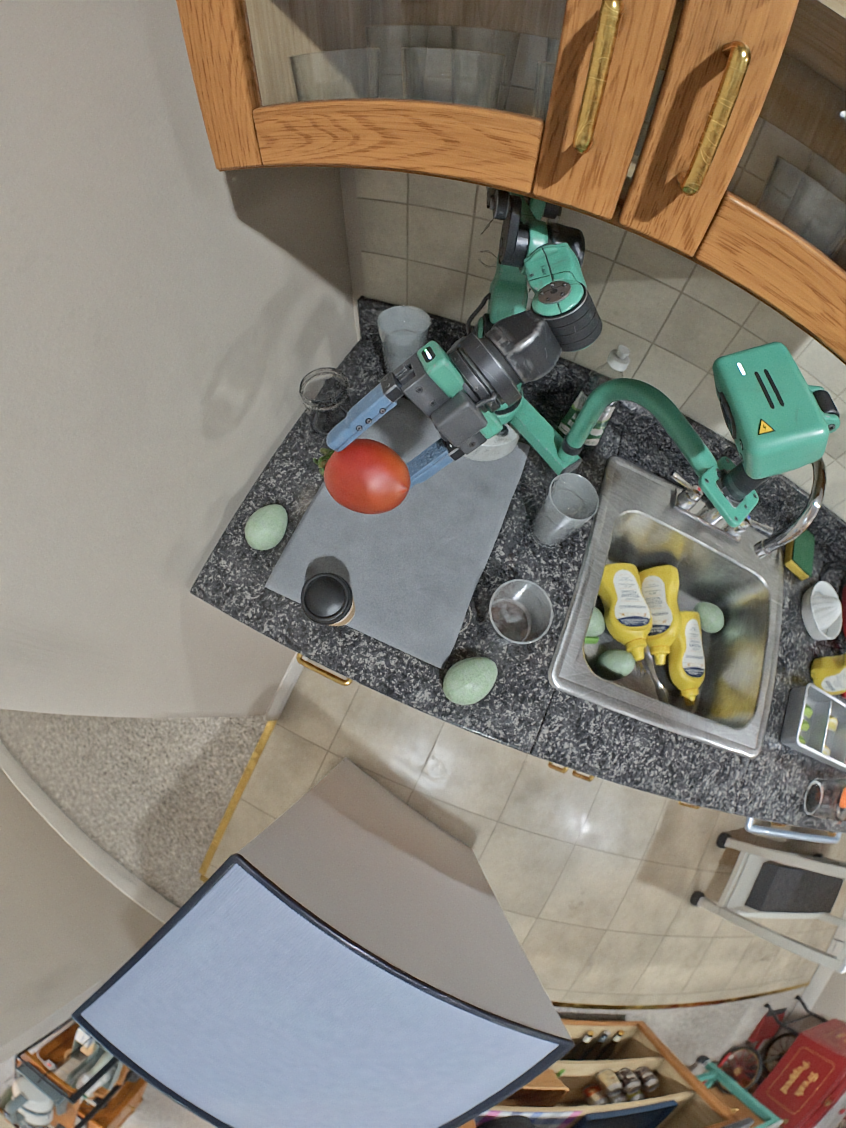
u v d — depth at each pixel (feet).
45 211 0.547
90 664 1.452
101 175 0.621
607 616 2.278
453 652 1.855
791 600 1.919
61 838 3.289
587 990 2.994
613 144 0.464
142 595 1.696
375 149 0.658
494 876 3.781
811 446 0.575
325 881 1.502
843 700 1.644
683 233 0.559
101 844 3.676
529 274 0.826
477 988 1.156
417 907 1.769
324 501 2.121
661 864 3.675
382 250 1.926
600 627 2.294
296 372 2.214
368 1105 0.710
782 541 1.314
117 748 4.218
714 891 3.393
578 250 0.820
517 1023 0.932
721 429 1.922
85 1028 0.675
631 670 2.151
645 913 3.412
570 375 2.161
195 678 2.441
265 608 1.924
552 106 0.441
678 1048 2.141
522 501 2.138
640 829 3.896
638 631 2.135
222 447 1.886
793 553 1.928
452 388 0.832
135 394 1.231
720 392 0.747
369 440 0.970
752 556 2.021
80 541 1.232
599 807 4.048
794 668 1.759
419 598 1.941
